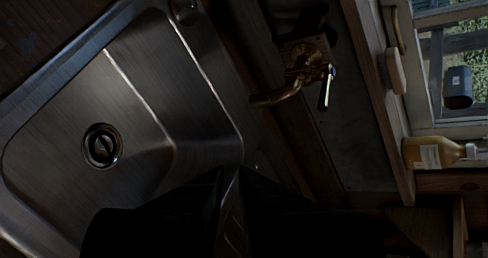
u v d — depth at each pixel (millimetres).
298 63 618
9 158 571
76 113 669
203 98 747
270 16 748
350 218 81
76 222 654
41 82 444
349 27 626
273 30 761
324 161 972
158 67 723
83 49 494
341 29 715
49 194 618
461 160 842
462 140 879
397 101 810
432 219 955
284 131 945
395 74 677
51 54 458
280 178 932
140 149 785
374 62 664
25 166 589
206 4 730
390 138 764
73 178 655
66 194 642
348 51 743
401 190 861
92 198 683
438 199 952
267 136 887
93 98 701
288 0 711
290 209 102
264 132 876
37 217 429
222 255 719
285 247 79
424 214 974
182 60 694
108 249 74
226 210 730
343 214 83
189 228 81
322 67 578
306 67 592
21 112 423
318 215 82
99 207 694
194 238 88
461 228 853
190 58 686
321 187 1053
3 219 398
